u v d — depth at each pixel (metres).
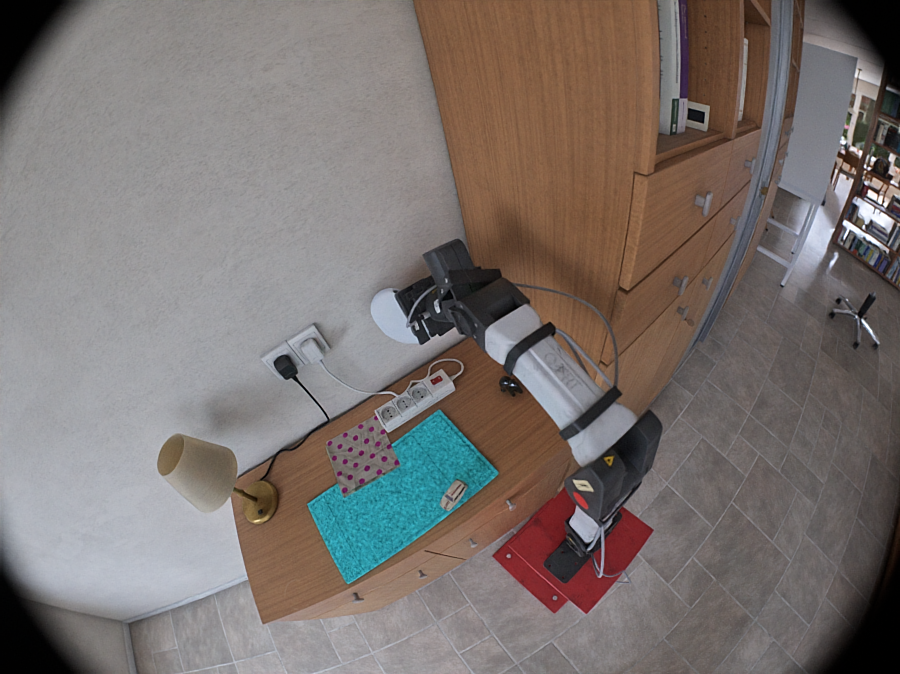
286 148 0.414
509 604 0.920
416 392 0.782
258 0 0.236
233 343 0.542
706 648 0.530
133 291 0.367
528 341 0.320
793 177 1.142
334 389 0.763
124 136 0.239
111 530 0.501
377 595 0.696
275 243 0.495
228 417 0.618
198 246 0.412
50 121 0.133
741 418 1.152
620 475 0.242
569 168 0.349
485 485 0.615
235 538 0.867
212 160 0.354
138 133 0.253
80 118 0.170
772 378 1.215
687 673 0.487
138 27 0.152
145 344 0.421
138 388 0.443
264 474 0.714
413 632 0.886
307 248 0.536
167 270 0.394
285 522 0.612
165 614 0.844
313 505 0.634
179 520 0.667
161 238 0.363
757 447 1.022
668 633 0.649
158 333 0.431
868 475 0.568
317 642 0.857
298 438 0.783
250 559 0.543
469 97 0.414
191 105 0.284
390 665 0.782
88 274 0.293
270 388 0.650
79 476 0.386
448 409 0.766
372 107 0.448
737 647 0.465
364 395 0.835
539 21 0.232
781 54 0.383
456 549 0.756
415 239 0.657
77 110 0.160
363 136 0.473
